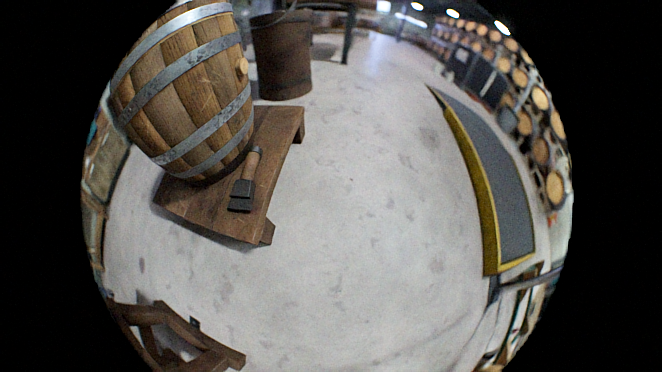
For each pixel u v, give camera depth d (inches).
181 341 8.47
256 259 17.63
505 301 12.21
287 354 12.16
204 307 13.35
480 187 23.18
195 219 13.26
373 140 27.50
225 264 16.78
